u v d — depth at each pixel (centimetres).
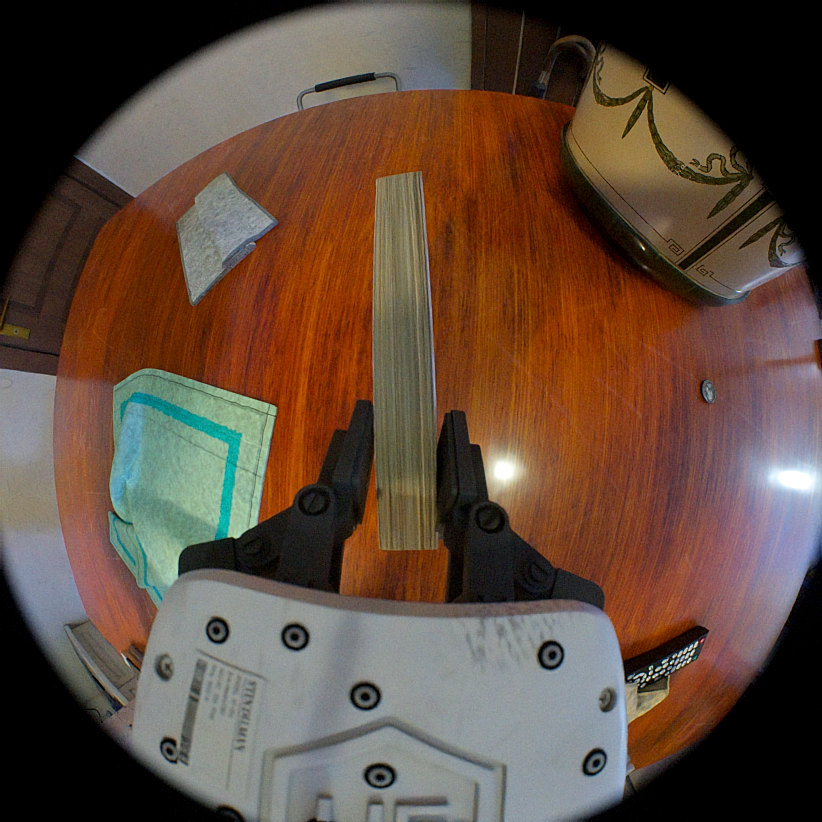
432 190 20.3
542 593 6.2
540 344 19.1
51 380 52.6
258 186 23.2
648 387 17.7
